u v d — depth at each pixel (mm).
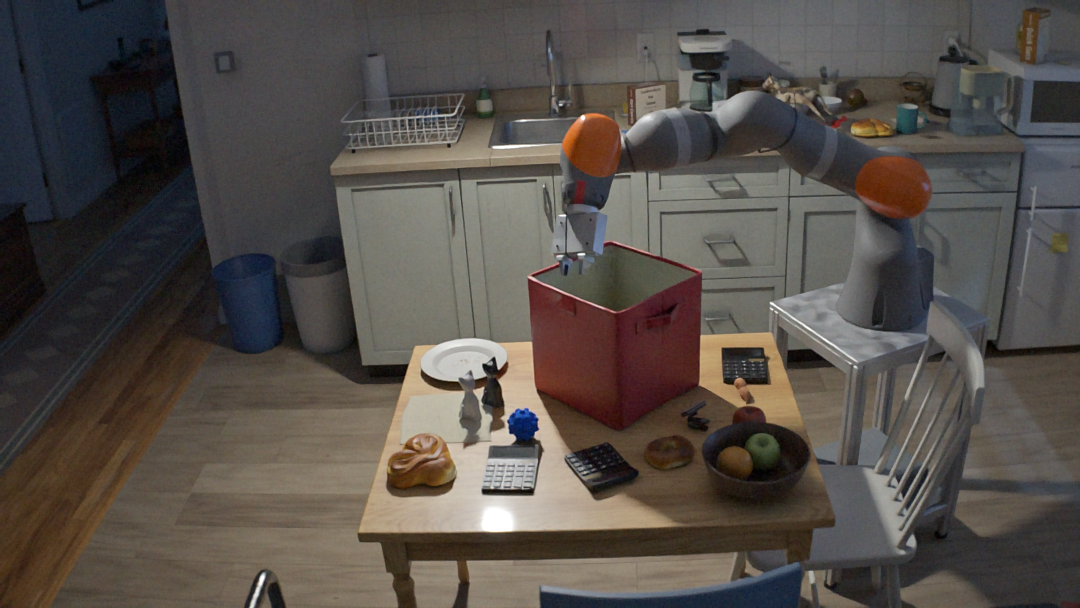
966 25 3654
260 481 3245
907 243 2373
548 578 2740
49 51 5666
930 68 3742
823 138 2241
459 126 3728
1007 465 3020
